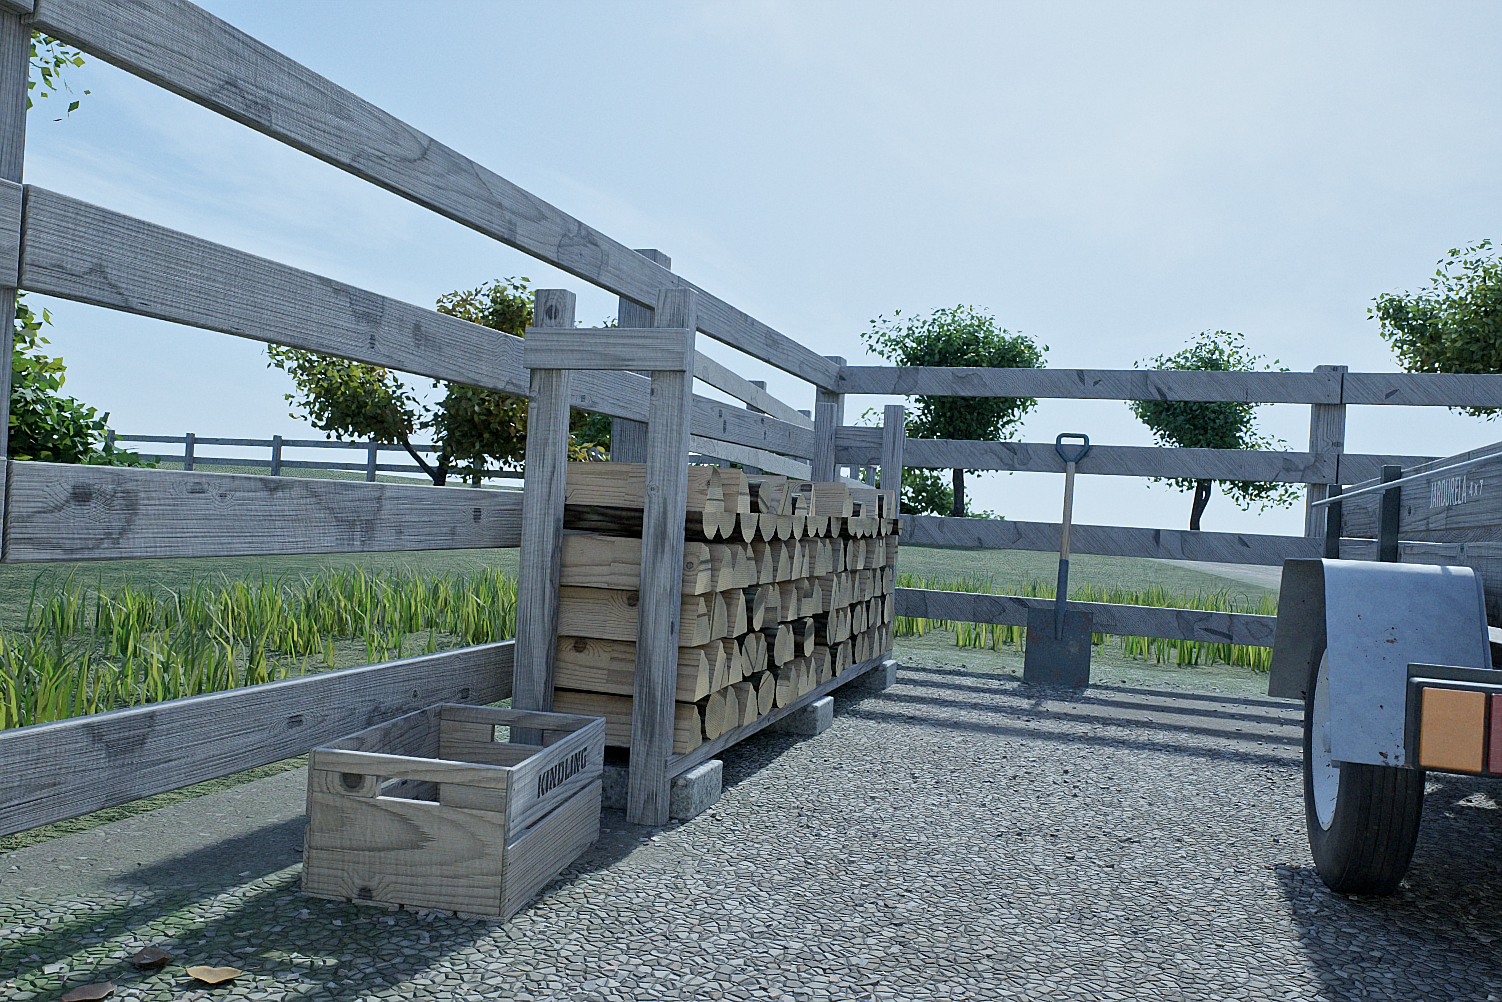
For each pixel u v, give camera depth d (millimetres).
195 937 1520
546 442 2251
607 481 2350
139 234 1473
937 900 1832
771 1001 1424
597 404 2758
